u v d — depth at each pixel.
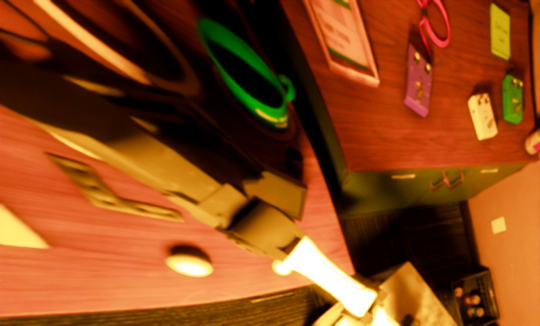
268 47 1.032
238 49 0.719
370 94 0.852
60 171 0.686
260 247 0.475
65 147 0.689
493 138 1.097
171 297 0.720
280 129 0.777
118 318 1.230
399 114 0.898
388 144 0.884
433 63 0.952
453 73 0.991
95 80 0.520
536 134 1.121
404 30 0.904
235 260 0.757
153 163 0.425
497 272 1.828
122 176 0.703
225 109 0.759
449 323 1.191
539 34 1.197
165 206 0.717
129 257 0.702
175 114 0.504
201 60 0.753
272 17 0.882
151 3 0.739
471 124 1.040
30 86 0.427
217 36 0.704
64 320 1.205
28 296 0.678
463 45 1.007
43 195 0.681
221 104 0.757
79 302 0.690
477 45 1.036
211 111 0.750
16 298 0.676
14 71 0.429
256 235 0.471
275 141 0.793
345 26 0.822
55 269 0.683
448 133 0.992
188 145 0.508
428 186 1.218
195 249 0.730
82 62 0.537
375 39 0.862
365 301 0.630
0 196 0.673
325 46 0.781
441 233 1.871
